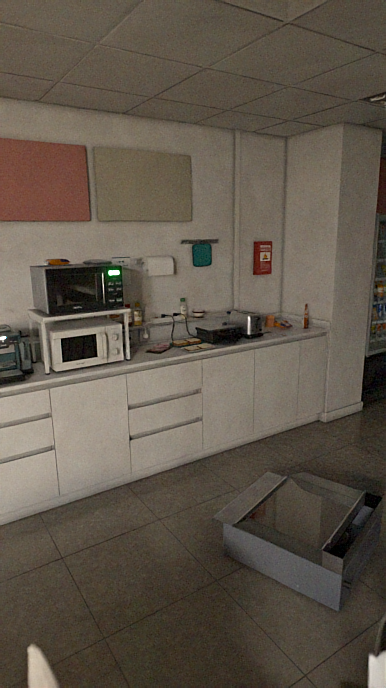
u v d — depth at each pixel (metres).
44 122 2.930
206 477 3.221
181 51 2.116
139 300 3.555
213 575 2.296
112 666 1.819
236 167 3.780
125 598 2.159
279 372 3.713
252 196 3.961
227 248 3.923
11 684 1.752
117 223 3.333
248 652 1.871
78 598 2.163
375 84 2.633
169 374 3.121
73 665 1.826
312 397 4.004
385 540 2.538
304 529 2.302
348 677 1.760
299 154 3.943
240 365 3.464
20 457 2.708
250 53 2.152
